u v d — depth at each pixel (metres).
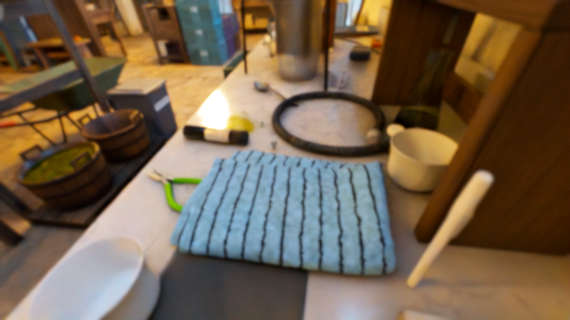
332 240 0.245
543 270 0.240
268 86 0.628
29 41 3.956
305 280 0.244
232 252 0.252
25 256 1.276
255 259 0.250
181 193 0.354
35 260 1.255
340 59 0.843
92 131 1.727
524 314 0.211
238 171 0.334
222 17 4.087
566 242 0.235
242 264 0.259
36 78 1.977
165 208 0.333
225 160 0.350
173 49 4.057
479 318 0.211
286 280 0.244
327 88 0.598
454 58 0.462
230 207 0.283
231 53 4.232
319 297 0.231
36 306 0.183
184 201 0.341
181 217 0.290
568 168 0.184
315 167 0.342
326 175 0.316
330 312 0.221
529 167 0.189
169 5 3.441
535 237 0.237
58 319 0.191
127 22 6.260
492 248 0.257
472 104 0.393
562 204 0.207
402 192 0.333
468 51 0.518
